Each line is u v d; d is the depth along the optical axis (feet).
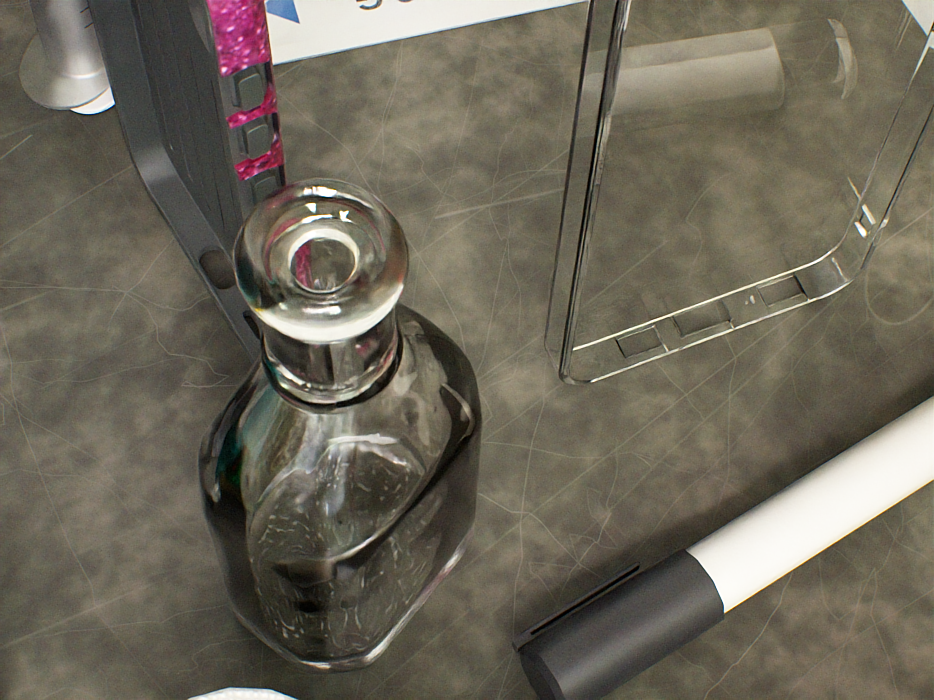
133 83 1.308
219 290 1.348
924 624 1.248
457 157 1.423
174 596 1.243
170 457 1.293
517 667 1.226
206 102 1.157
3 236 1.377
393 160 1.420
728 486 1.294
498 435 1.308
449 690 1.217
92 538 1.262
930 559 1.271
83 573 1.250
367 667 1.223
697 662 1.231
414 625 1.238
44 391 1.315
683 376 1.335
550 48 1.476
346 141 1.427
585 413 1.319
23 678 1.213
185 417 1.309
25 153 1.414
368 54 1.468
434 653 1.229
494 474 1.294
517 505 1.283
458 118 1.440
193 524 1.269
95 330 1.341
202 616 1.237
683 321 1.358
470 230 1.391
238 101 0.973
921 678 1.230
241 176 1.034
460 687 1.218
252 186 1.051
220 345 1.337
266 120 1.012
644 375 1.335
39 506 1.272
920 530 1.282
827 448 1.310
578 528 1.275
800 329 1.357
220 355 1.333
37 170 1.406
